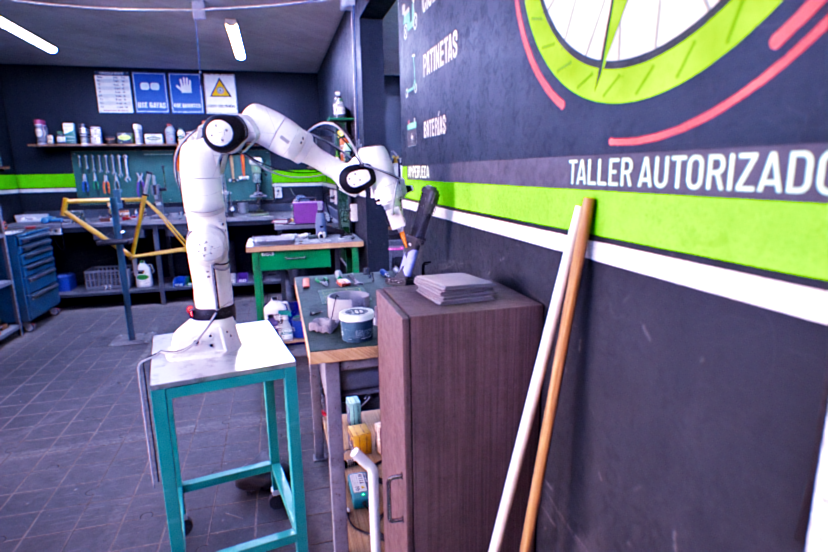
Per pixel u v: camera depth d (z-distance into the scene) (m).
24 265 4.386
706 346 0.709
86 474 2.328
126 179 5.535
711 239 0.688
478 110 1.426
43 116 5.290
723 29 0.647
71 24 3.822
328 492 2.168
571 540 1.097
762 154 0.607
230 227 5.964
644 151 0.801
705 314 0.706
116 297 5.668
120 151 5.513
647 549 0.859
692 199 0.715
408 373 1.086
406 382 1.089
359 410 2.295
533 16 1.098
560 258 1.061
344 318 1.385
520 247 1.234
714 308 0.691
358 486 1.803
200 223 1.573
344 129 3.553
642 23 0.784
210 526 1.974
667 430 0.794
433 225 1.910
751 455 0.651
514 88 1.209
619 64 0.842
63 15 3.604
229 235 5.978
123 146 5.443
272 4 3.209
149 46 4.521
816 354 0.562
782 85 0.579
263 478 2.130
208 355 1.556
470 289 1.163
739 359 0.658
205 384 1.424
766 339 0.619
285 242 3.322
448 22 1.608
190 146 1.479
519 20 1.160
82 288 5.351
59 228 4.935
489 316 1.107
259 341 1.700
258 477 2.128
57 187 5.443
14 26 3.754
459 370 1.113
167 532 1.943
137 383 3.330
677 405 0.769
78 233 5.577
